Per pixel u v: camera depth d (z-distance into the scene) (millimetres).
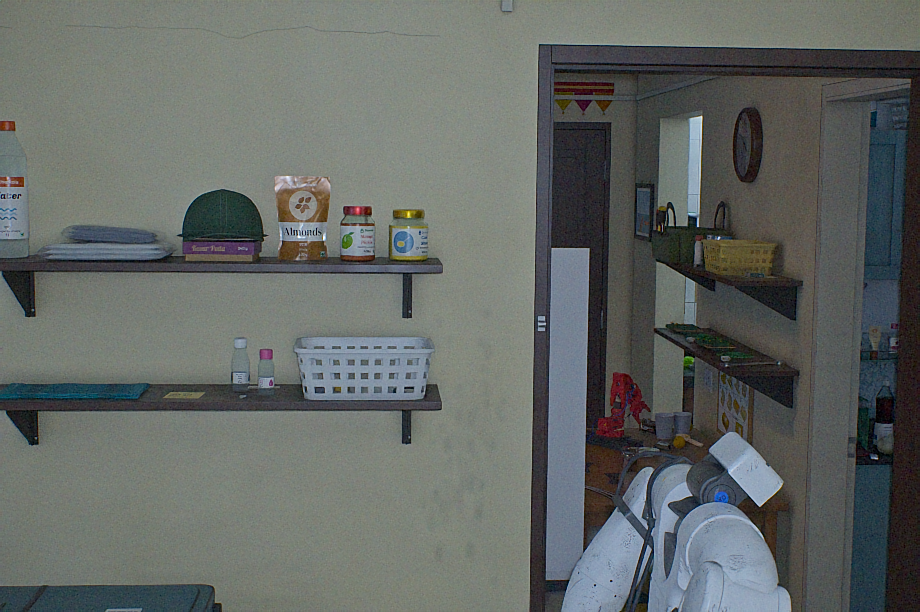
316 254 2800
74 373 2895
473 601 3009
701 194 5621
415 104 2880
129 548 2945
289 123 2867
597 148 7071
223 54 2843
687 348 4854
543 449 2982
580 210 7110
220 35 2838
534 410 2971
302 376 2765
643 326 6861
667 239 5063
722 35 2907
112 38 2824
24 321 2876
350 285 2914
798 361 4300
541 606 3022
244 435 2934
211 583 2965
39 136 2836
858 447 4906
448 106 2885
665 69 2943
